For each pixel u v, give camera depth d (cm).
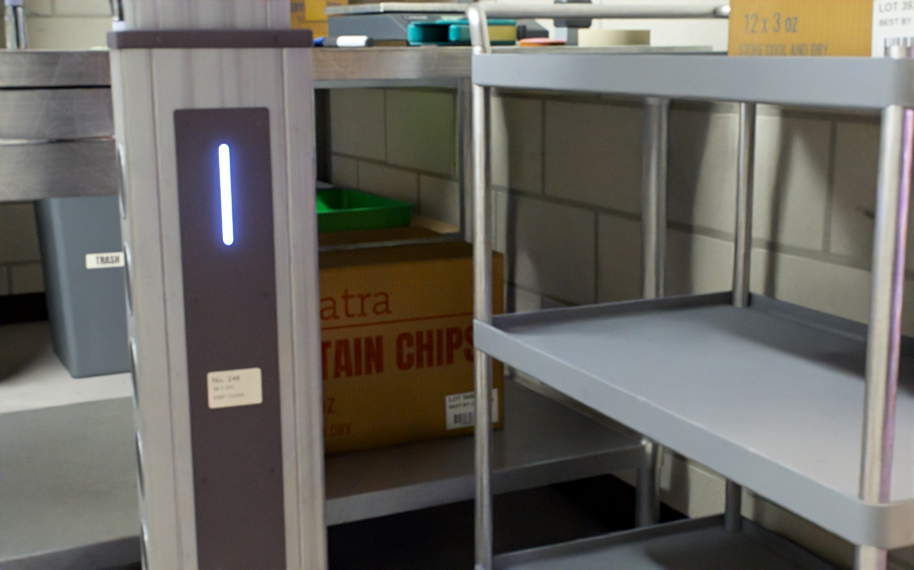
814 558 176.7
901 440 122.7
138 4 101.6
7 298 403.9
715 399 137.1
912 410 132.6
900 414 131.2
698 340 164.2
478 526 173.0
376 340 197.7
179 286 105.5
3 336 388.5
